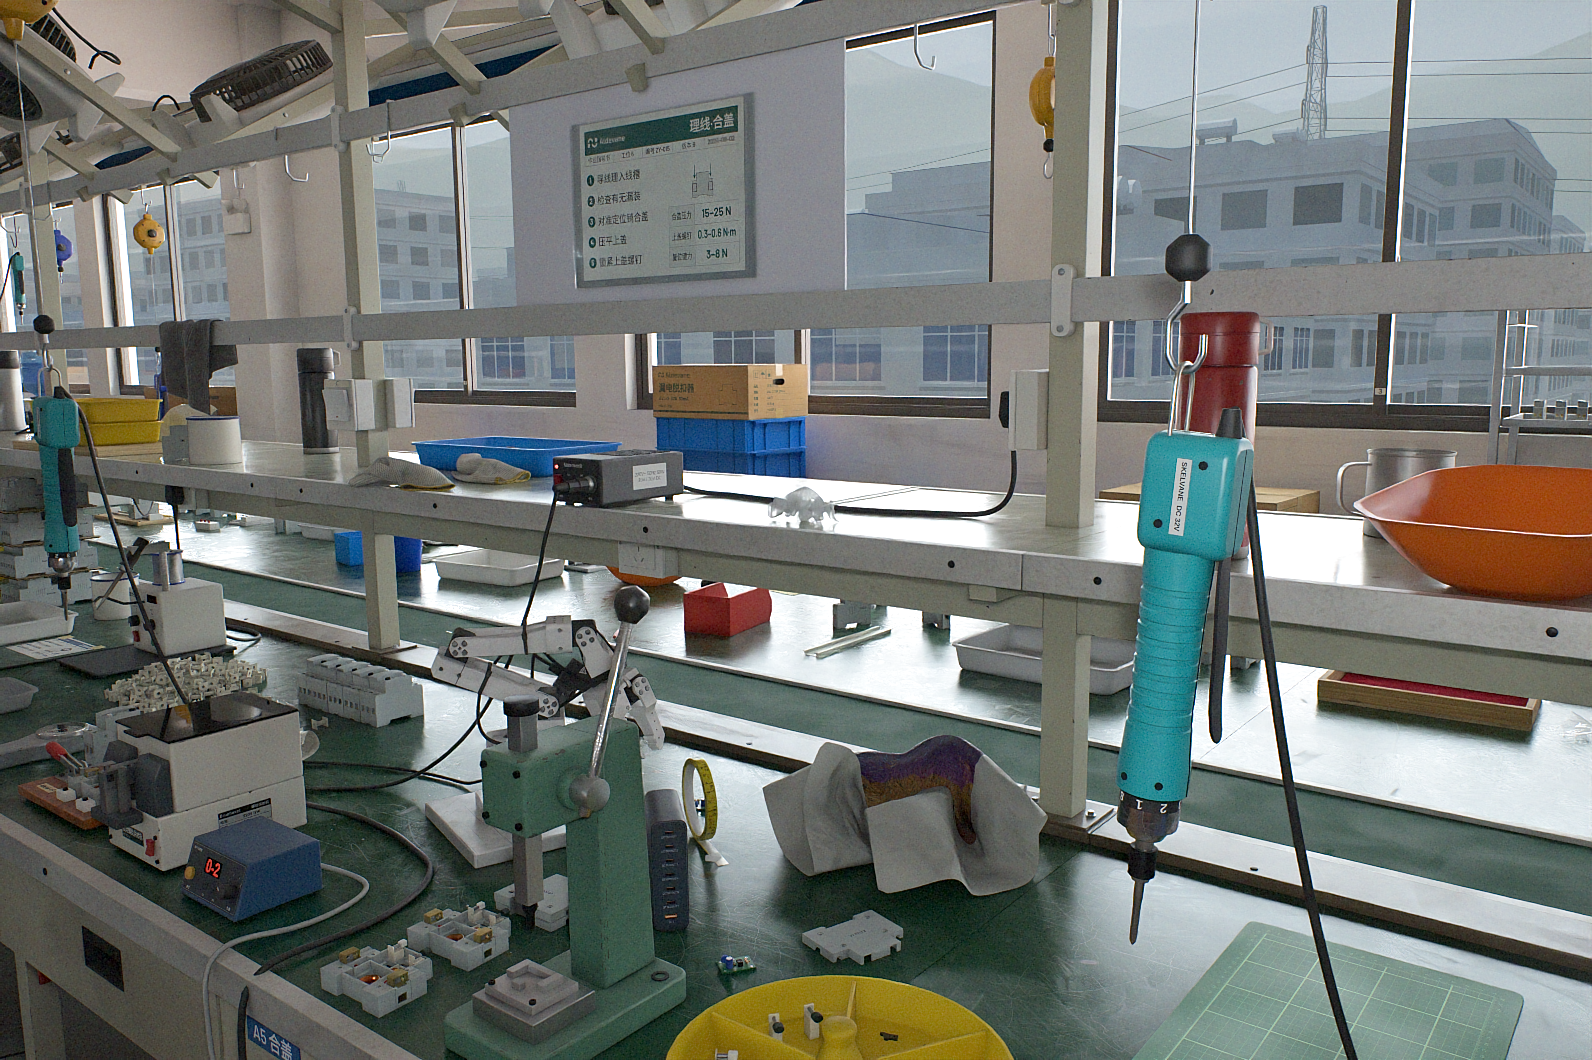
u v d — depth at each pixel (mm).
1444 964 1032
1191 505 557
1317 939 616
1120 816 604
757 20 1443
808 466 5730
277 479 1913
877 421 5456
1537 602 882
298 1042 980
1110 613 1267
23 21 1320
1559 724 1690
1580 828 1323
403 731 1707
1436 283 1033
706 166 1522
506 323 1795
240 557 3239
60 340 2776
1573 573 838
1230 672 1981
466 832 1296
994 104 5050
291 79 2844
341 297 7970
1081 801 1343
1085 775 1346
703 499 1571
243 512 2373
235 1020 1092
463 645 1299
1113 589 1060
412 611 2522
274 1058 1053
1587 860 1240
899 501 1530
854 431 5541
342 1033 940
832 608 2333
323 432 2395
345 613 2509
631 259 1622
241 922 1130
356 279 2040
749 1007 911
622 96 1599
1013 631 2153
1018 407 1280
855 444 5546
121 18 7344
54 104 2230
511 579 2777
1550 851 1263
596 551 1750
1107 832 1294
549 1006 904
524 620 1353
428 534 2000
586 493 1483
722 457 5335
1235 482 551
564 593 2701
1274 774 1501
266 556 3252
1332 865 1205
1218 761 1550
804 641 2224
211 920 1135
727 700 1847
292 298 8254
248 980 1023
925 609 1410
